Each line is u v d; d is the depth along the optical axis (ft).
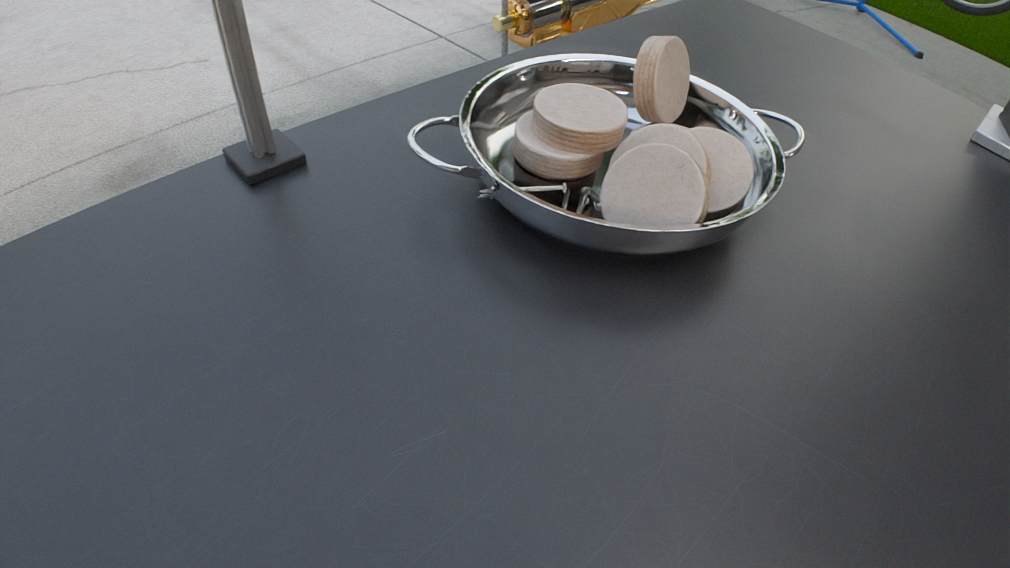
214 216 1.580
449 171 1.537
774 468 1.163
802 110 2.307
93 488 1.014
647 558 1.020
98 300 1.336
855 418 1.262
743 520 1.080
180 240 1.504
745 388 1.303
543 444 1.168
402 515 1.044
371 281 1.451
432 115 2.041
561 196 1.728
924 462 1.188
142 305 1.337
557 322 1.401
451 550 1.006
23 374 1.169
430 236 1.587
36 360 1.198
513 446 1.160
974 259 1.712
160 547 0.956
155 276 1.406
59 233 1.488
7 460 1.026
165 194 1.634
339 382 1.235
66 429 1.092
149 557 0.941
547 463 1.139
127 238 1.494
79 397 1.147
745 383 1.313
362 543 1.002
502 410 1.216
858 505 1.111
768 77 2.504
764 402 1.279
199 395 1.182
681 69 1.876
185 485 1.042
